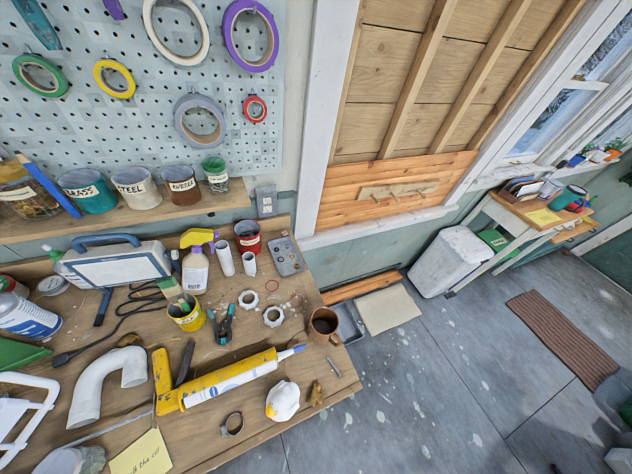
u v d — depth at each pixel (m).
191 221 0.747
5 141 0.419
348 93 0.690
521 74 0.886
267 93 0.529
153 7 0.369
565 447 1.313
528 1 0.652
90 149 0.478
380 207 1.139
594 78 1.177
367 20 0.568
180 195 0.540
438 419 1.316
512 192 1.424
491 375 1.524
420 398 1.374
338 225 1.111
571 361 1.664
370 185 0.967
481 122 1.040
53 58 0.368
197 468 0.456
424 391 1.403
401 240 1.559
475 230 2.056
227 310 0.675
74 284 0.627
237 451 0.480
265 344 0.627
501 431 1.321
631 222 2.108
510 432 1.324
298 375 0.589
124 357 0.526
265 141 0.639
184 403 0.484
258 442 0.494
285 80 0.544
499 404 1.414
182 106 0.442
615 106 1.275
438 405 1.363
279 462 1.107
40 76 0.377
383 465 1.153
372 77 0.682
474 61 0.780
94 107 0.431
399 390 1.387
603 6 0.722
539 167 1.487
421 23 0.622
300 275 0.792
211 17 0.403
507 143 1.115
